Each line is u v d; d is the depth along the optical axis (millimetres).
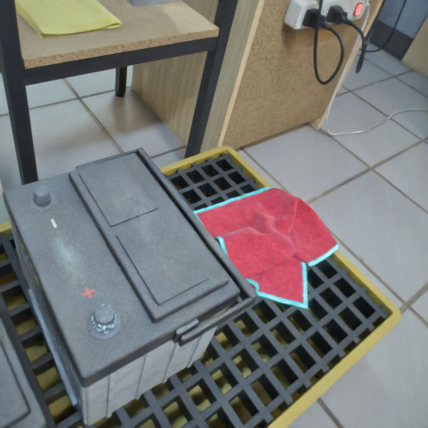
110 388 376
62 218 427
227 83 827
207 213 706
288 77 913
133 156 497
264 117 970
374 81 1501
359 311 613
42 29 577
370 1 904
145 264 384
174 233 417
